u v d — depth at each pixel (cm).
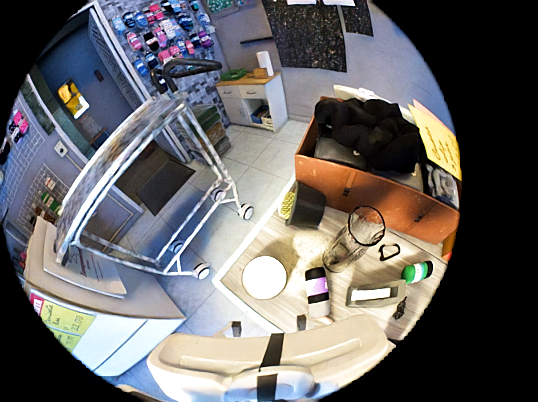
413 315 11.6
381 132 23.4
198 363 7.6
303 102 153.5
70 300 26.8
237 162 164.8
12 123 32.0
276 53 125.8
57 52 76.6
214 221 131.1
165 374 5.2
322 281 28.0
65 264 34.9
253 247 43.0
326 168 32.4
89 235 56.6
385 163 23.4
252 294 30.5
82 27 83.2
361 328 7.1
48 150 74.4
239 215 115.3
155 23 92.6
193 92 158.5
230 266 41.5
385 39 45.1
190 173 178.0
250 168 154.0
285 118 180.1
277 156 152.2
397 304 17.6
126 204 148.9
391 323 15.2
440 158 15.2
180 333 11.8
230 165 165.5
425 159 19.0
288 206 37.9
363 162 30.2
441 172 14.4
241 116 185.8
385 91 80.2
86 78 139.9
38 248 27.7
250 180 145.1
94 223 125.9
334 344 6.9
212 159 168.6
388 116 25.3
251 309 32.8
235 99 169.1
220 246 116.0
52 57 74.3
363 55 72.5
